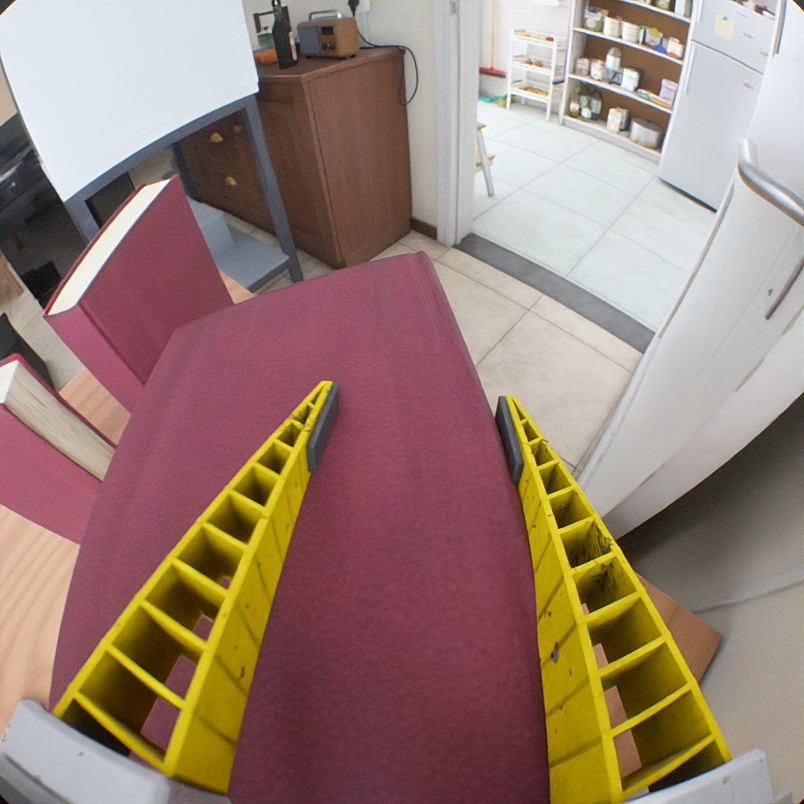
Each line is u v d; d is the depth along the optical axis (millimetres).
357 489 101
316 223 1441
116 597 90
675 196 1997
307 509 100
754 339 204
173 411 147
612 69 1946
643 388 885
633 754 203
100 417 402
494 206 1861
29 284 1361
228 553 67
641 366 1151
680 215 1871
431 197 1552
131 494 119
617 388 1271
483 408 113
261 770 54
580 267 1598
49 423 184
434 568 82
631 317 1441
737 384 207
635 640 55
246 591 59
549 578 68
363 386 129
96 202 1367
